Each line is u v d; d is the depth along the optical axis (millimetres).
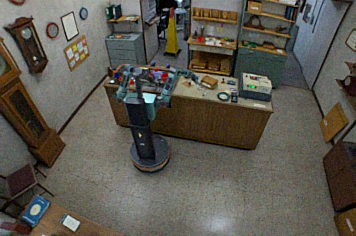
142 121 1986
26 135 2134
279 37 3453
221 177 2572
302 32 4765
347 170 1952
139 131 2081
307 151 2821
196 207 2267
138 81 1873
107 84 2589
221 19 3446
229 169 2660
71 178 2490
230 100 2335
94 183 2465
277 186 2420
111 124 3284
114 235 1503
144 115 1934
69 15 2725
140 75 1847
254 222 2081
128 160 2767
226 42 3649
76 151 2844
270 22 3304
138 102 1830
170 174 2614
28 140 2244
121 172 2617
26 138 2218
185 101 2456
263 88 2220
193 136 2908
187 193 2409
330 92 3174
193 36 3791
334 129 2766
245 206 2248
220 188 2452
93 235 1394
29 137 2166
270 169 2628
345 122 2552
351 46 2560
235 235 1980
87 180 2490
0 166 1947
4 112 1859
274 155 2804
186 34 5687
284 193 2332
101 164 2697
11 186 1859
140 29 4111
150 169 2474
